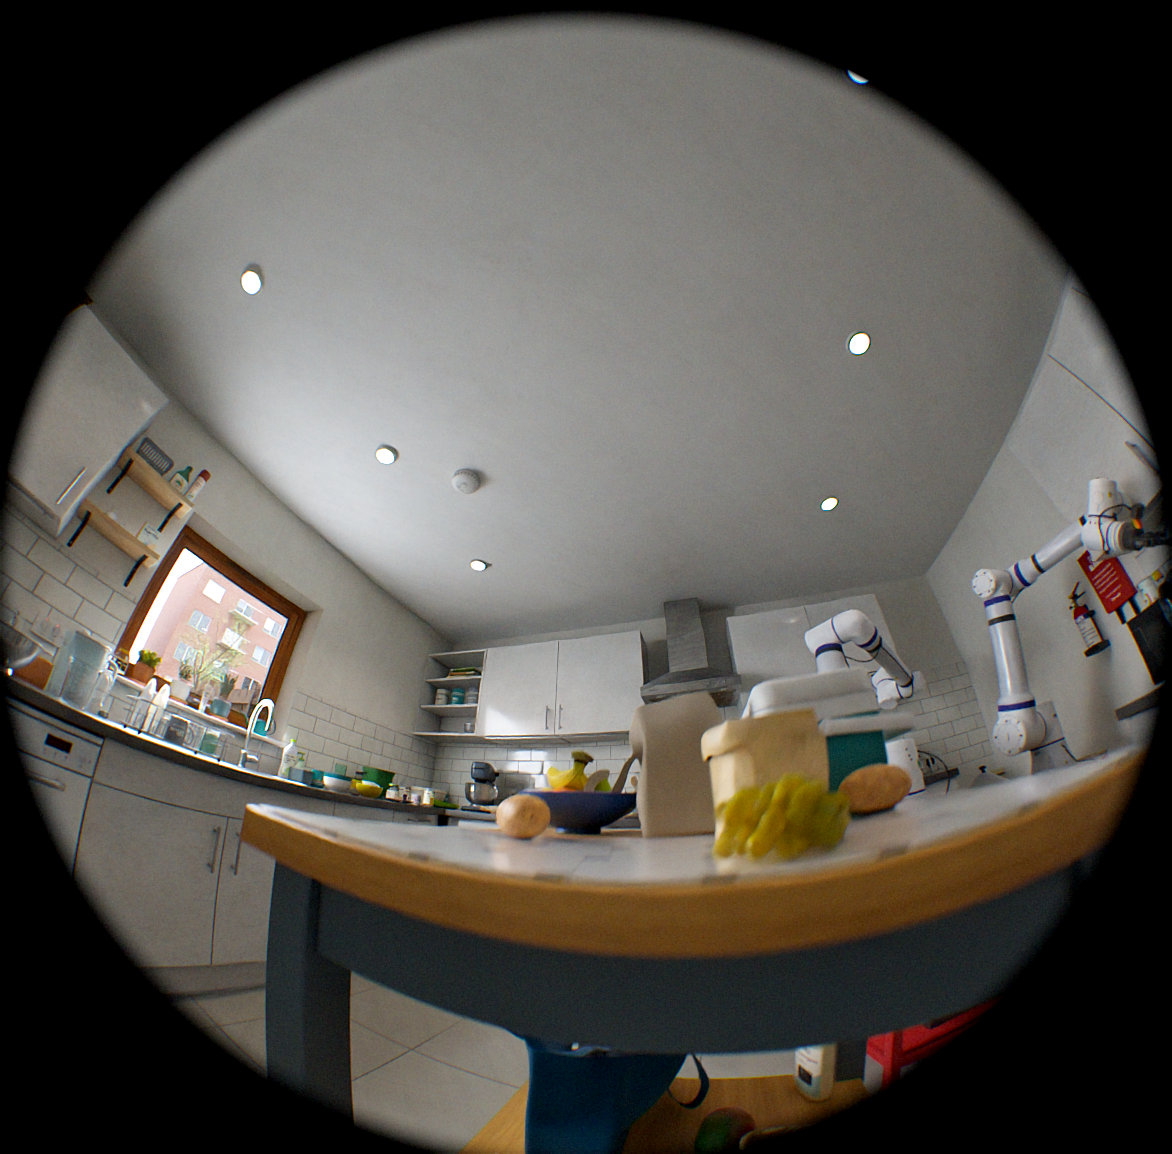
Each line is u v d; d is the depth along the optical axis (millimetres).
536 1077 317
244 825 257
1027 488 1212
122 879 457
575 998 167
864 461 1601
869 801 358
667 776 576
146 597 1165
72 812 396
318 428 1488
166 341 929
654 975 166
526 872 202
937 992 98
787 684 586
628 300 1099
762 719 387
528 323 1175
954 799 260
